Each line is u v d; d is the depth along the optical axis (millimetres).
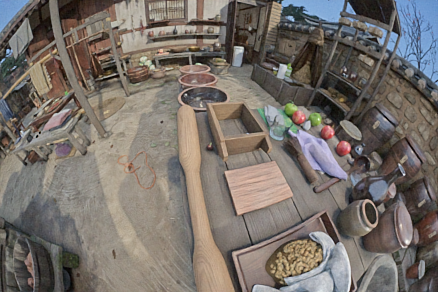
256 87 2441
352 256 193
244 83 2539
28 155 790
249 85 2482
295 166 445
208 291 148
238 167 433
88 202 751
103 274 420
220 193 367
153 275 518
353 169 419
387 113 722
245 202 328
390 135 749
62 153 952
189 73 1379
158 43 2755
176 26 2544
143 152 1177
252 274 212
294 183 395
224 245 269
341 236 251
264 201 330
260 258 238
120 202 819
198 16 2451
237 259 221
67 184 797
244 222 322
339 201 338
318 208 329
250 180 375
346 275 94
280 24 2474
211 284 158
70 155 1024
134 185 936
